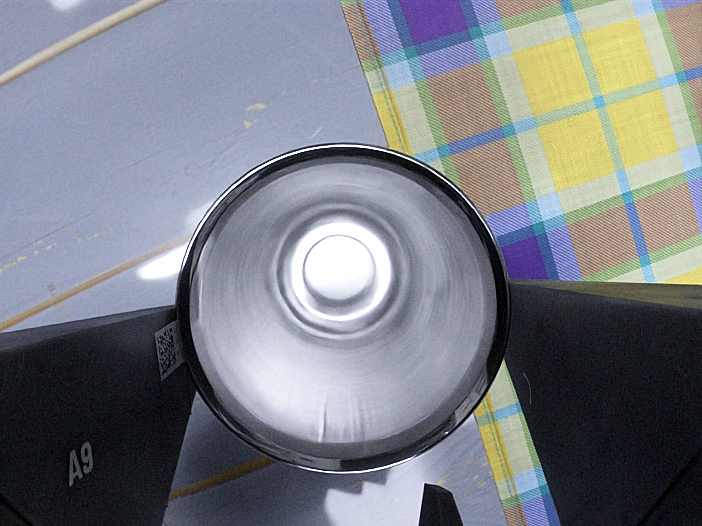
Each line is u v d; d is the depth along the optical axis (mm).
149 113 197
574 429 78
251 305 165
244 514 211
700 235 205
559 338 83
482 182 200
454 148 199
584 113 199
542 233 202
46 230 199
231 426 111
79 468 66
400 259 201
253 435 112
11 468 53
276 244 196
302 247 202
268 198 131
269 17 196
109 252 201
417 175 110
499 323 112
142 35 195
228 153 200
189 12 195
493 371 112
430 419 119
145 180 199
